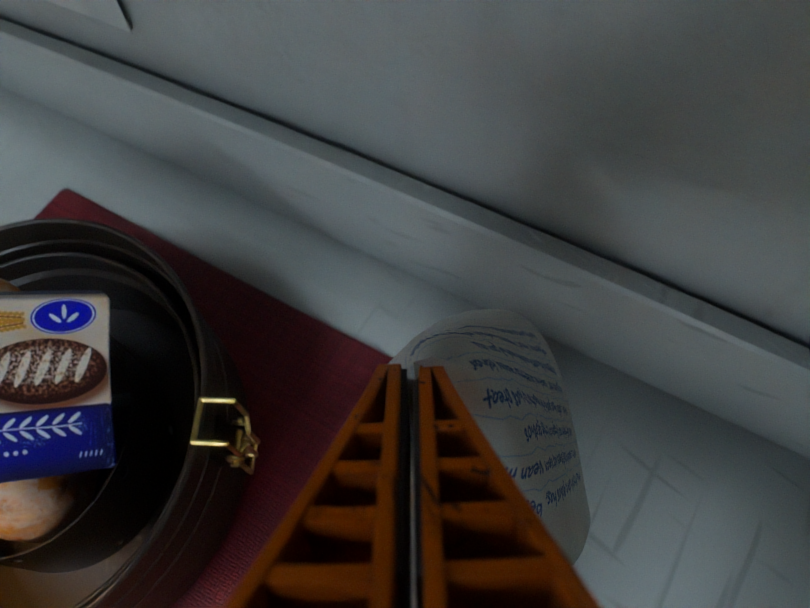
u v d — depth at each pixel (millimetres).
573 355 337
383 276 367
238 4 272
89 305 234
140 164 420
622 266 278
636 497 297
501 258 300
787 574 274
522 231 288
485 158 274
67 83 398
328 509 70
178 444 317
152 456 287
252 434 265
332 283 366
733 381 280
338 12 246
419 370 104
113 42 358
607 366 333
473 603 60
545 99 228
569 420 218
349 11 242
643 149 223
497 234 288
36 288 330
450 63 238
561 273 284
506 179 278
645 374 318
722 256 245
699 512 292
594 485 301
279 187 361
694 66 185
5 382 220
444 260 331
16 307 219
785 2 154
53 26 380
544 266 286
